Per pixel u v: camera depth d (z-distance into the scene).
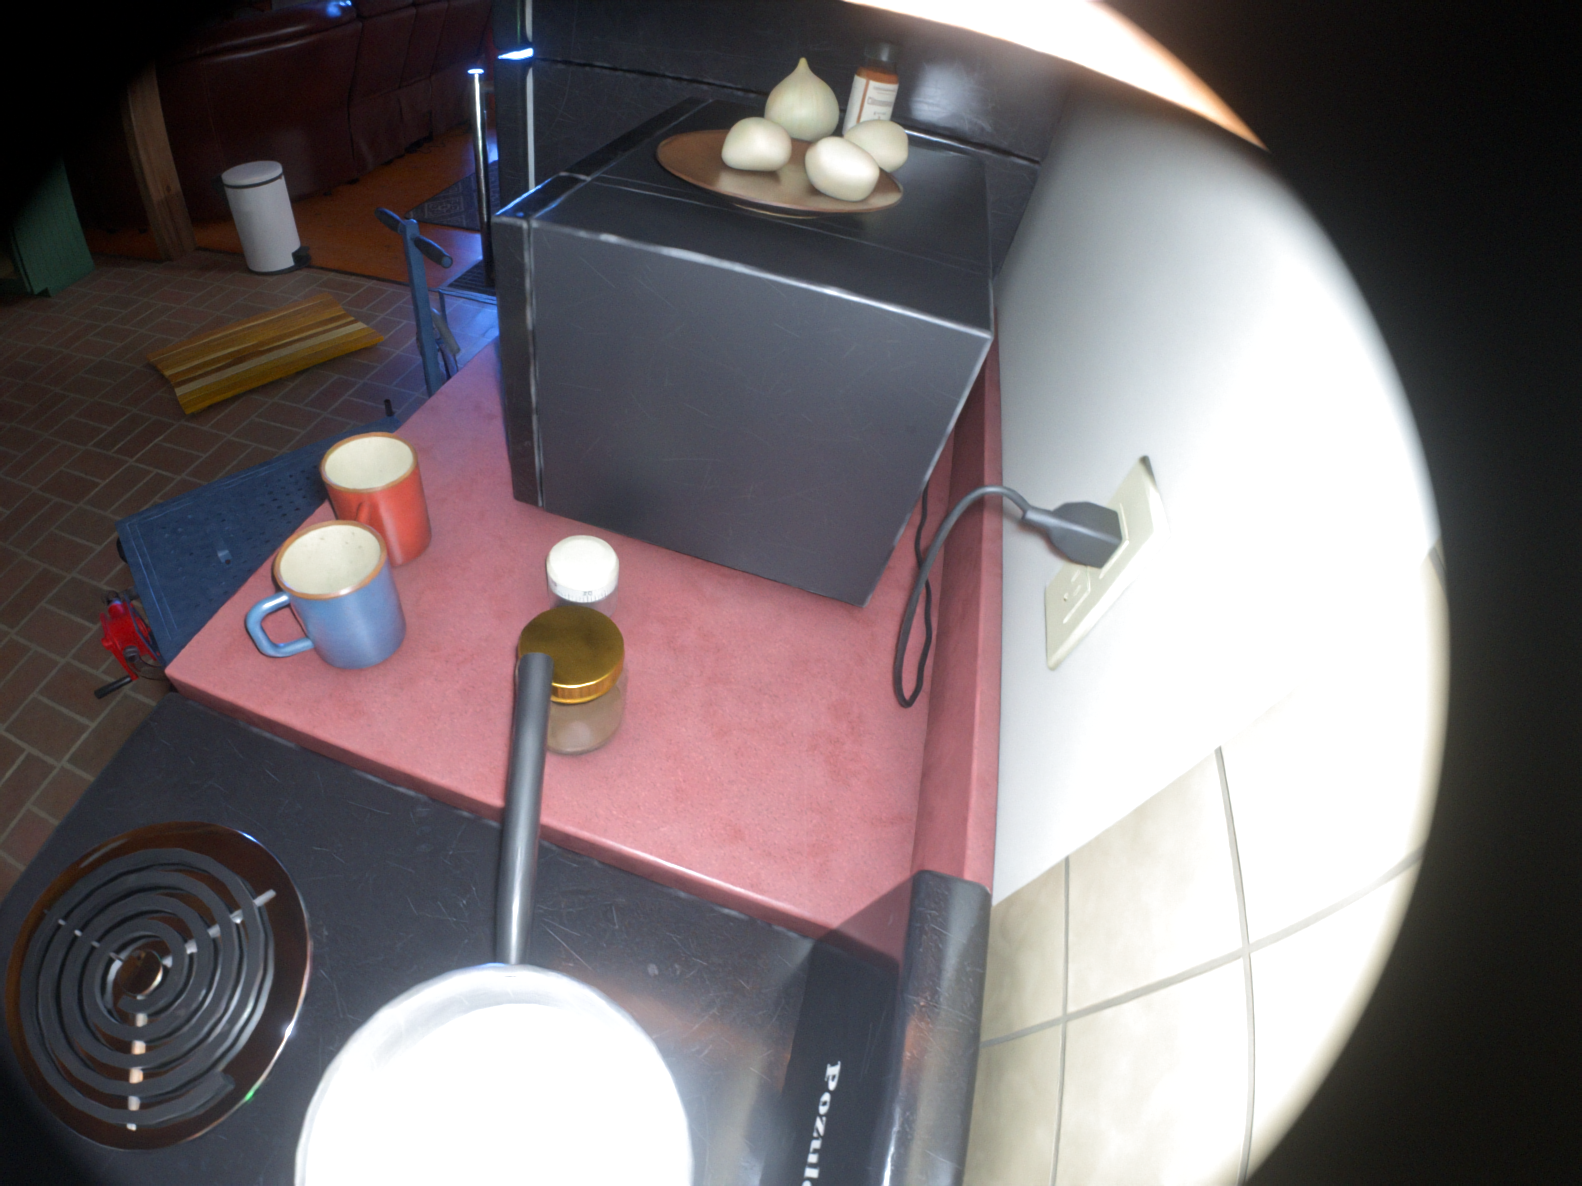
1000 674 0.485
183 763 0.500
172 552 1.581
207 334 2.456
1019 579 0.514
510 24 0.812
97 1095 0.354
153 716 0.521
